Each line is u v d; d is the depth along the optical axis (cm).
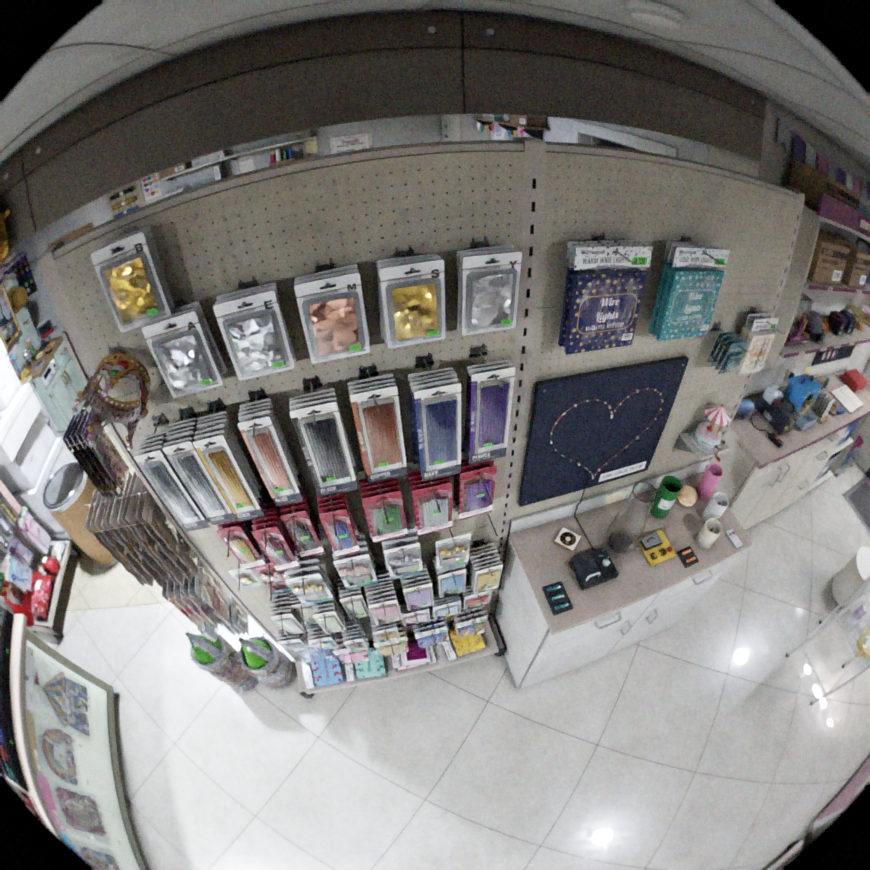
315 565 126.9
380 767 166.5
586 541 152.3
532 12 65.8
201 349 74.1
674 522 154.8
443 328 86.5
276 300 72.3
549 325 100.7
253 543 111.8
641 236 88.8
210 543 121.7
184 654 203.5
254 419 84.9
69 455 248.6
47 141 55.0
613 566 141.3
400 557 131.3
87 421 85.1
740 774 135.1
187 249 66.7
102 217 327.8
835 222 104.9
